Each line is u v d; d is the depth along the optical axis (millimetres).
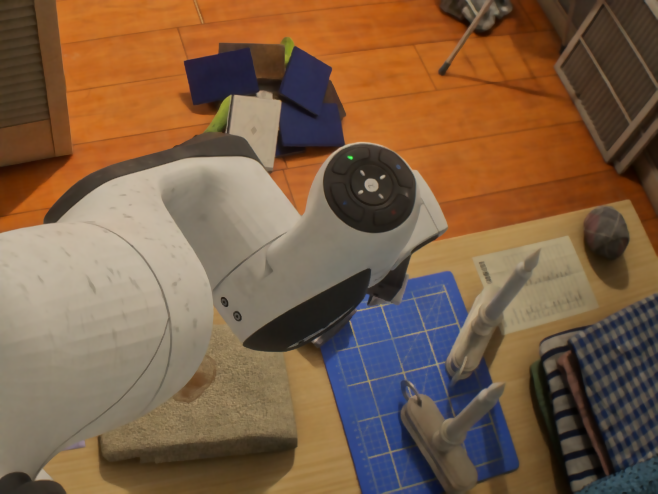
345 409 1041
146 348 390
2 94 2108
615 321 998
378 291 801
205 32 2609
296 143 2310
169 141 2388
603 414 942
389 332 1096
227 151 649
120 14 2657
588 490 434
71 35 2613
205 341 445
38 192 2307
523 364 1064
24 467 346
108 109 2453
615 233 1103
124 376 379
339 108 2392
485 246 1164
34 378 339
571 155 2342
